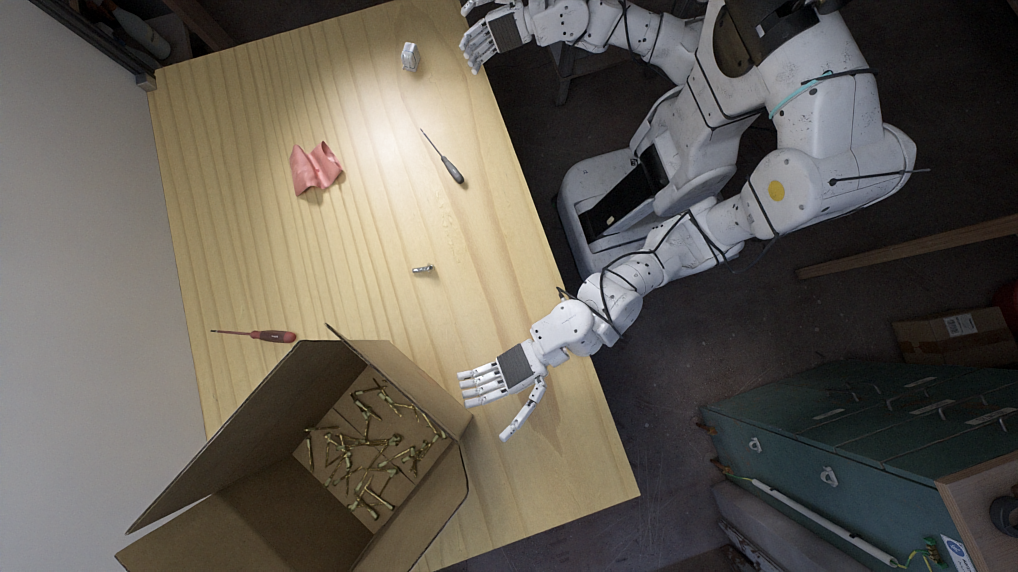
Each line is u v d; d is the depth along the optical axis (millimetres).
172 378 727
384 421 756
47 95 669
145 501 610
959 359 1402
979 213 1661
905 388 1052
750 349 1565
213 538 504
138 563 435
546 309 797
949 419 835
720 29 517
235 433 482
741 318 1589
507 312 797
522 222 833
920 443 784
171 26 1298
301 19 1886
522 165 1727
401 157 865
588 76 1808
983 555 621
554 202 1562
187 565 463
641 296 647
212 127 885
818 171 442
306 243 830
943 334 1420
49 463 509
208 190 856
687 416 1519
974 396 848
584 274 1332
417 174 857
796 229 551
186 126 886
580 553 1433
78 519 520
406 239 829
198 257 827
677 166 835
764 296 1605
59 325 573
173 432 694
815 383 1310
